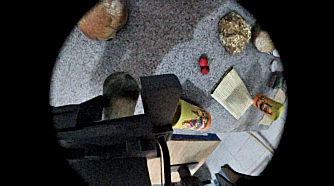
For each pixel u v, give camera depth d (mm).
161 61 245
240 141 923
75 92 218
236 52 260
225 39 239
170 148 424
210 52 265
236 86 336
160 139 81
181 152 460
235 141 976
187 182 412
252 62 319
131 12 179
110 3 123
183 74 275
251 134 770
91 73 212
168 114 75
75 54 182
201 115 277
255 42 252
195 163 539
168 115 77
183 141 424
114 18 145
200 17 216
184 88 295
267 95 447
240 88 346
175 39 228
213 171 1134
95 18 125
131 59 225
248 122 499
